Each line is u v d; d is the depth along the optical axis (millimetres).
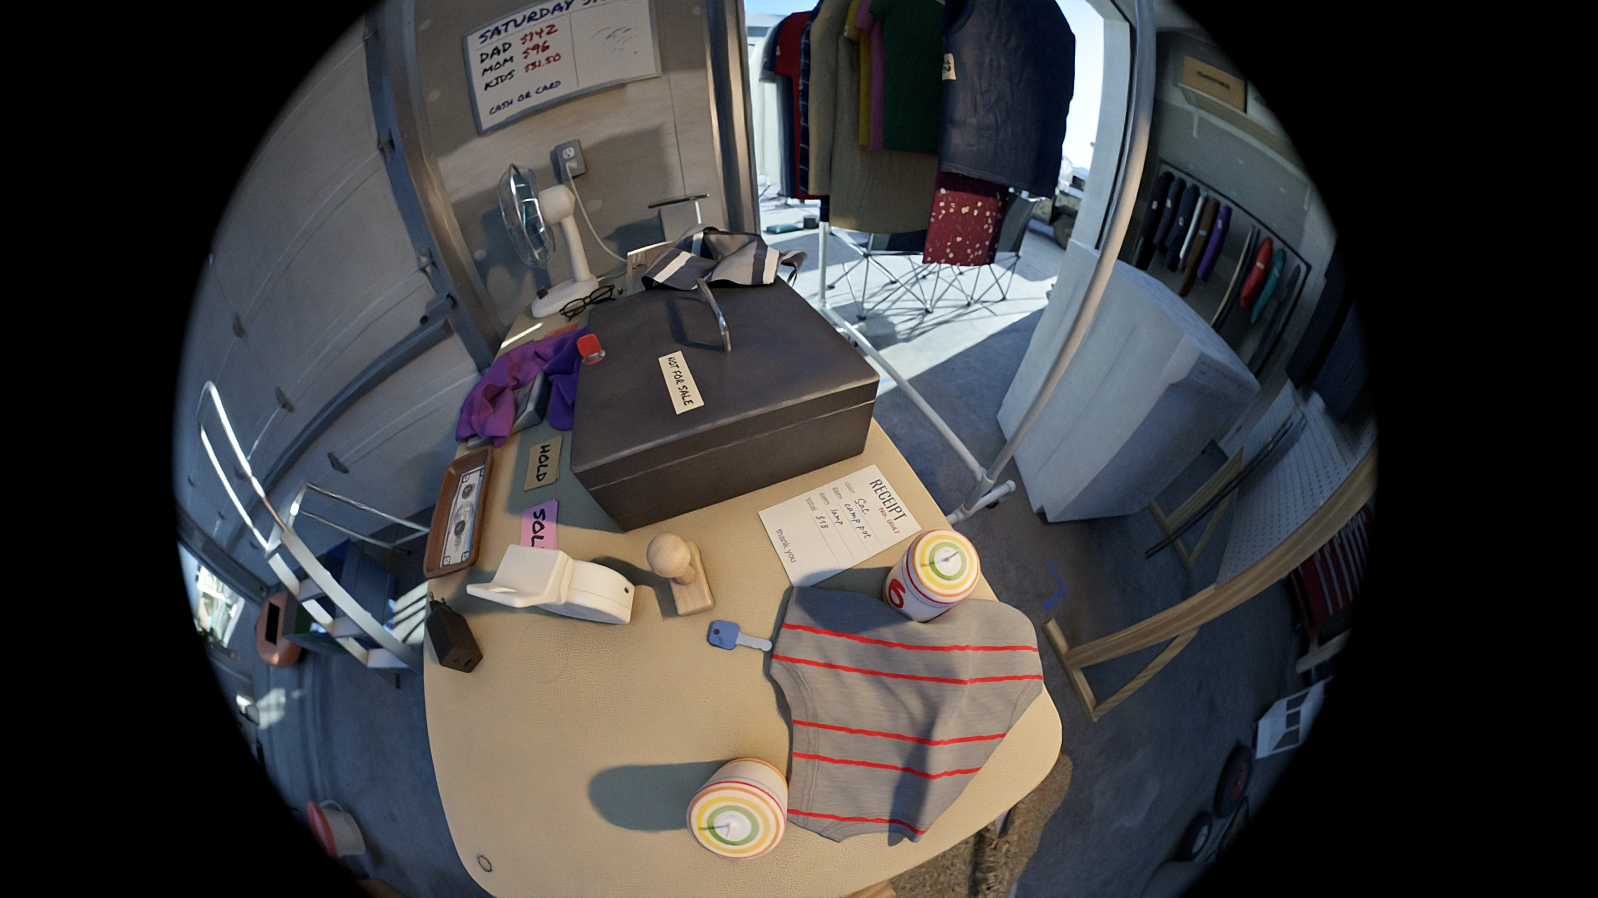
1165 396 464
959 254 614
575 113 524
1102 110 740
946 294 2195
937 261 624
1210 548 737
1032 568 928
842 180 684
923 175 701
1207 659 434
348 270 374
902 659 206
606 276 741
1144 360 512
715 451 265
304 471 565
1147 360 501
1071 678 647
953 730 171
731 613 258
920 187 731
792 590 261
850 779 165
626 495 265
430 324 699
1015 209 1472
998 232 594
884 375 1580
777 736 194
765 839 98
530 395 415
